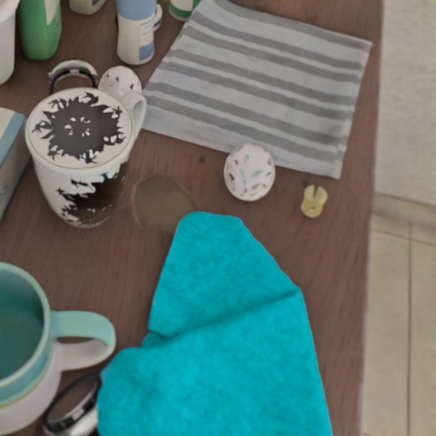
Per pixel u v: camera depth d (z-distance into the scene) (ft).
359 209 2.065
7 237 2.060
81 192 1.856
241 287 1.882
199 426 1.620
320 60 2.491
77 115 1.906
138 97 2.003
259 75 2.454
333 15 2.678
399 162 4.820
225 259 1.951
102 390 1.644
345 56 2.492
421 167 4.783
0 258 2.012
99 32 2.680
